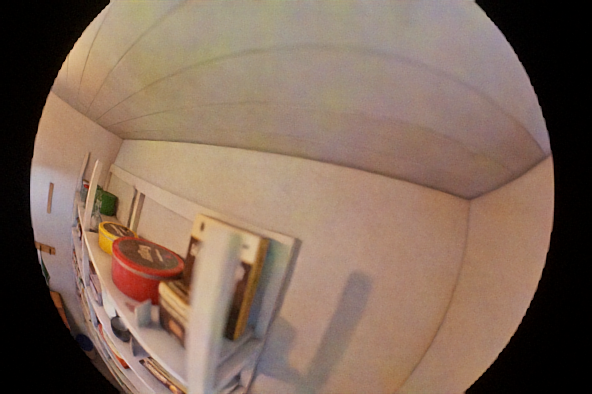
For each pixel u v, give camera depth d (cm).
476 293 20.9
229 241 17.0
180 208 55.1
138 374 14.0
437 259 35.9
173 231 57.7
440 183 36.4
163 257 42.6
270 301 40.9
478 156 19.8
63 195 43.3
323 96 25.1
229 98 31.3
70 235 49.2
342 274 42.0
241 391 30.6
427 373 18.8
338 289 41.2
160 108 39.3
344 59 16.9
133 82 25.9
